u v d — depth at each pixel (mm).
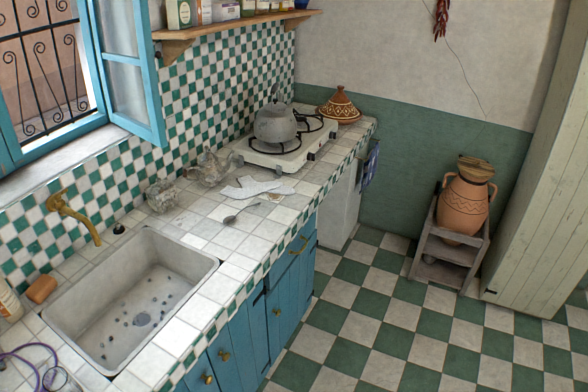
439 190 2147
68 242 1023
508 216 1835
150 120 1018
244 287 994
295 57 2148
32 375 671
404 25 1738
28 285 900
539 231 1525
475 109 1786
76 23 1138
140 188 1284
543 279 1633
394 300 1969
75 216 865
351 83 2069
